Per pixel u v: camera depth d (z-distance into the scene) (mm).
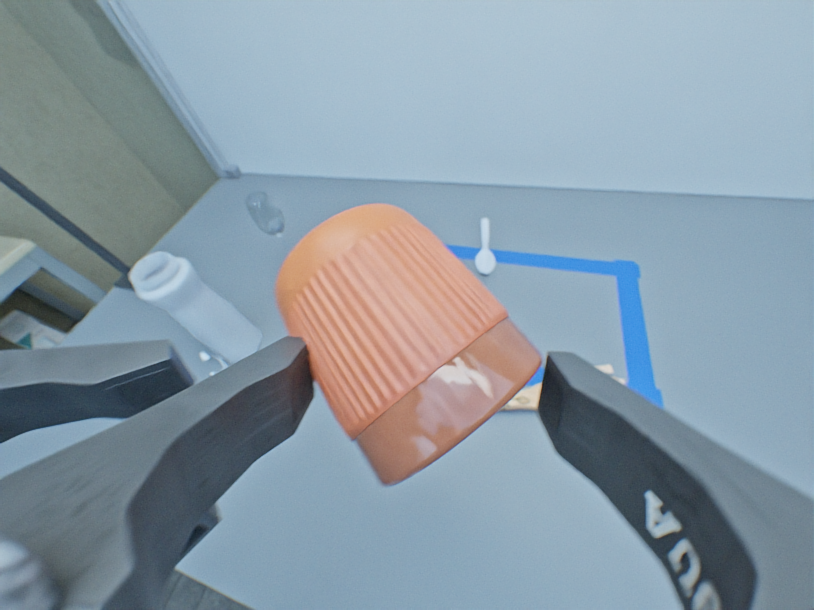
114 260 639
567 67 498
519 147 618
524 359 100
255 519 391
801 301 448
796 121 472
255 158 835
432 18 496
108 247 1166
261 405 91
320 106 667
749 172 542
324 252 109
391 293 101
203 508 78
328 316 105
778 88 450
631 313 475
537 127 580
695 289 483
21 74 908
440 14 490
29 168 949
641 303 482
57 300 1018
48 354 101
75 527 50
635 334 456
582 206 621
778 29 406
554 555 332
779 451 354
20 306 972
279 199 790
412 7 493
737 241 522
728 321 447
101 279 1159
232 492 413
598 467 87
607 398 85
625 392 88
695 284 488
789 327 430
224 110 742
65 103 1003
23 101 919
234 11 568
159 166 1217
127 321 622
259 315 581
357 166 763
